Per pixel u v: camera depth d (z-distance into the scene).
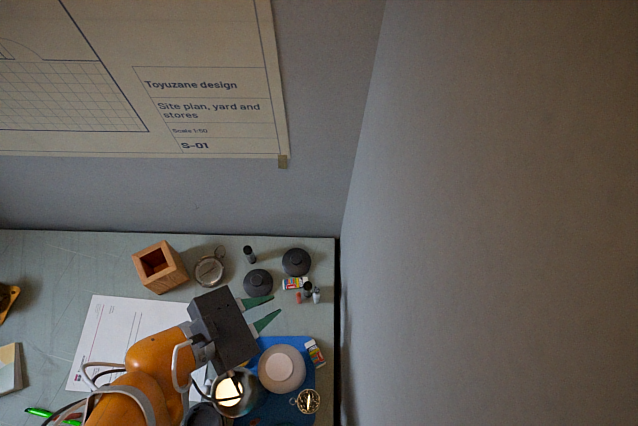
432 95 0.245
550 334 0.117
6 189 0.856
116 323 0.947
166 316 0.957
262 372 0.690
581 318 0.104
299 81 0.541
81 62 0.506
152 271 0.961
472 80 0.182
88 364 0.587
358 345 0.597
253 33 0.464
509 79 0.147
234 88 0.551
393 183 0.362
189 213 0.965
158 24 0.452
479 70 0.174
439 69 0.232
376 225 0.455
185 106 0.586
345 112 0.602
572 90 0.110
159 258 0.958
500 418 0.146
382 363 0.392
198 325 0.589
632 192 0.088
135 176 0.795
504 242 0.147
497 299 0.152
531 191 0.130
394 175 0.358
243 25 0.454
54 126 0.633
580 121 0.106
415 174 0.283
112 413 0.476
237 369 0.711
